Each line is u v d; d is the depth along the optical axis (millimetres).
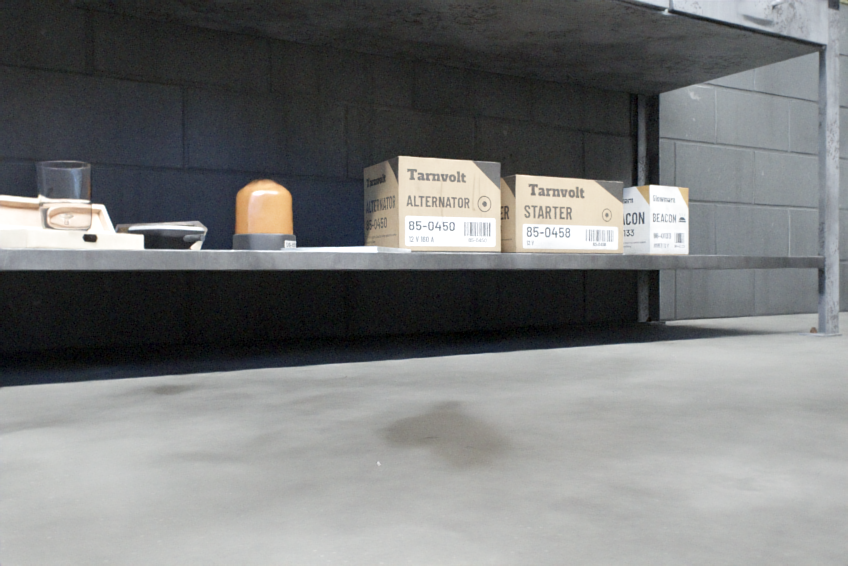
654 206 1934
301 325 1911
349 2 1554
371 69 2004
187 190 1771
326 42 1822
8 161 1594
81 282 1661
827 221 1917
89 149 1668
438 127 2106
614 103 2429
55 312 1637
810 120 2926
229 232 1820
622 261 1584
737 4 1732
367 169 1714
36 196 1616
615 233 1850
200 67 1784
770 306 2818
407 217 1567
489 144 2192
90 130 1669
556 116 2314
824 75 1964
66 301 1647
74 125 1653
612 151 2426
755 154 2768
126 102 1705
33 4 1613
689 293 2603
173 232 1344
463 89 2147
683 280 2589
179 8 1586
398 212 1560
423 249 1583
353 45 1846
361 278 1993
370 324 2007
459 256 1385
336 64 1954
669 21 1685
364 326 1998
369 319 2005
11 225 1153
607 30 1744
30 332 1613
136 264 1109
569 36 1786
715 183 2667
